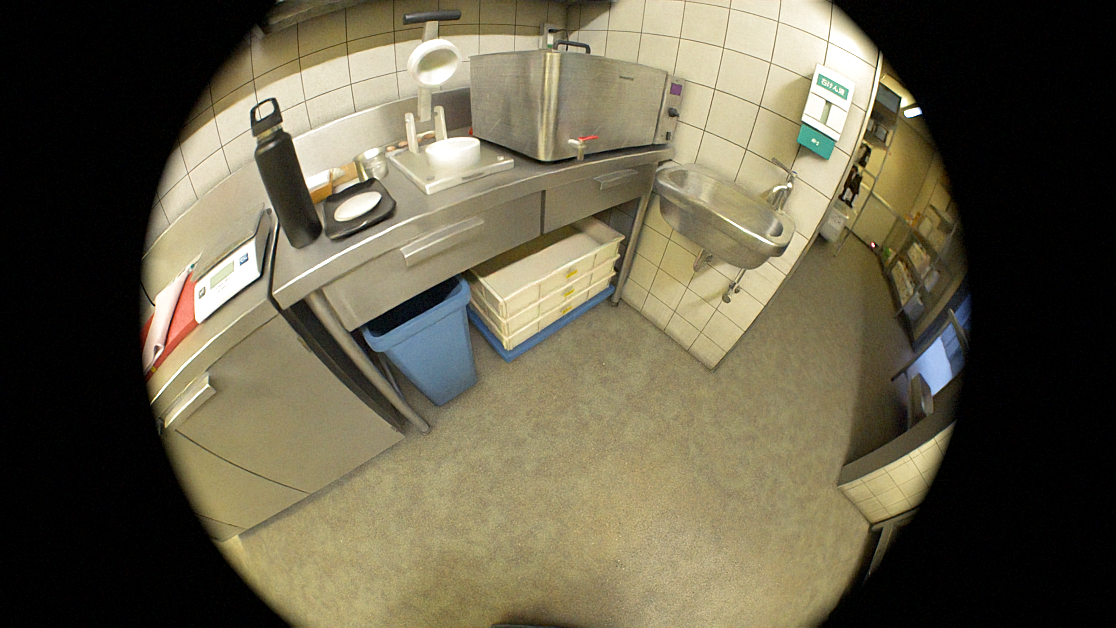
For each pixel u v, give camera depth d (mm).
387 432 721
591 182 681
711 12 422
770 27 336
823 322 1440
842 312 1534
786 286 1653
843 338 1350
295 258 347
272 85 327
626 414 1036
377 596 470
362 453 687
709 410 1047
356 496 713
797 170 548
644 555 675
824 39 238
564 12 729
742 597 491
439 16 323
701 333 1136
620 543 710
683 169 725
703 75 594
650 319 1349
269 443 397
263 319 295
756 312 880
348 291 414
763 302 840
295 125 470
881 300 1752
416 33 523
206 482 224
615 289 1328
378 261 429
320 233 387
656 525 748
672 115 694
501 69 481
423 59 384
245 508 358
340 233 351
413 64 366
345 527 620
